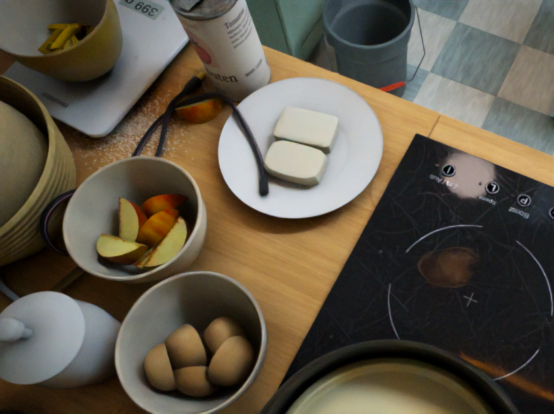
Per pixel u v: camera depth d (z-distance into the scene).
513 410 0.341
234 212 0.465
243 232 0.458
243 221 0.461
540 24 1.714
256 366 0.350
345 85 0.512
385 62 1.394
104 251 0.401
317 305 0.434
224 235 0.457
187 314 0.410
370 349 0.372
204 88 0.513
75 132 0.496
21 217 0.371
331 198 0.453
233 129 0.478
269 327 0.427
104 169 0.406
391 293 0.432
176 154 0.487
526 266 0.439
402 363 0.386
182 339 0.374
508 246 0.446
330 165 0.474
